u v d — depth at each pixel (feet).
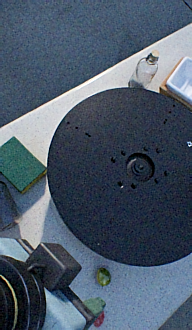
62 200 1.273
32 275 0.612
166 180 1.403
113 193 1.329
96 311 0.835
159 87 1.719
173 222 1.338
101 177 1.344
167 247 1.294
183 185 1.412
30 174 1.429
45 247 0.686
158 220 1.328
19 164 1.435
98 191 1.318
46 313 0.603
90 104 1.464
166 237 1.308
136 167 1.392
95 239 1.244
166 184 1.396
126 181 1.361
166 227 1.324
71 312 0.637
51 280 0.653
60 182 1.298
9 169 1.417
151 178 1.392
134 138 1.448
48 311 0.603
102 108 1.470
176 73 1.718
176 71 1.717
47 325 0.594
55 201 1.265
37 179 1.490
